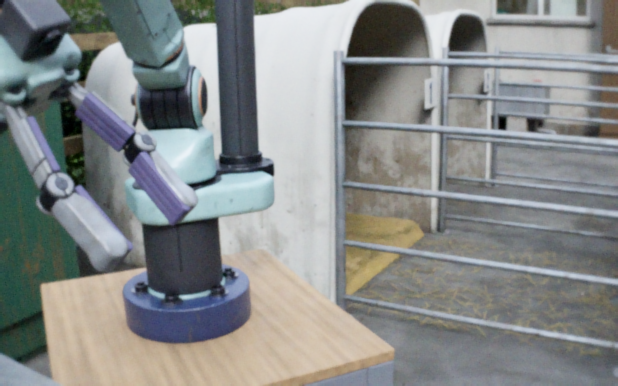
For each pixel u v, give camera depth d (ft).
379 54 10.653
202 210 2.384
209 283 2.517
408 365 6.700
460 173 14.937
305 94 7.686
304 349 2.346
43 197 0.805
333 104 7.423
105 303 2.790
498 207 12.869
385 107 11.053
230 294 2.511
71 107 12.882
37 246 6.703
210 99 8.516
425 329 7.542
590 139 5.790
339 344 2.378
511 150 19.425
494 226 11.575
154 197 0.950
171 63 2.149
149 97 2.299
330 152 7.617
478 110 14.246
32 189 6.563
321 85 7.515
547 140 6.021
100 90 9.813
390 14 9.683
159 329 2.397
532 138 6.096
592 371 6.264
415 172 11.126
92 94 0.933
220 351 2.341
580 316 7.614
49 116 6.649
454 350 6.977
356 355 2.287
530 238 10.801
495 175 14.580
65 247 7.069
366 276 9.162
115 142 0.958
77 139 10.390
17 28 0.806
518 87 21.224
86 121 0.949
